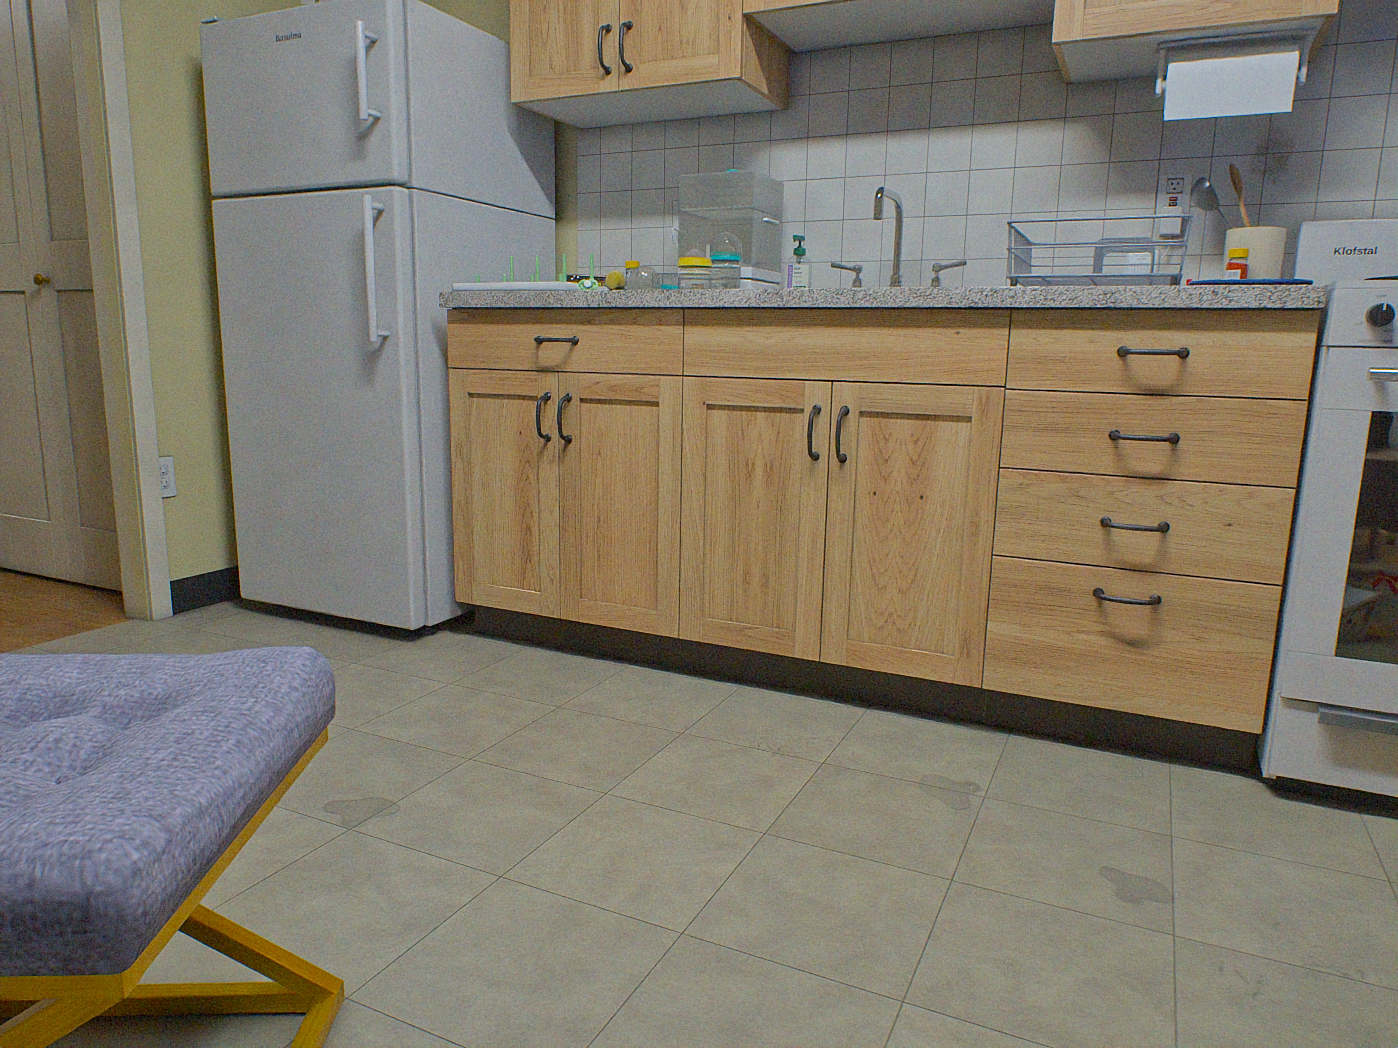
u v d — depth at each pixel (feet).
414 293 7.788
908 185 7.981
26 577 10.182
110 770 2.473
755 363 6.711
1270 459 5.439
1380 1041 3.621
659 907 4.424
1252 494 5.507
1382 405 5.007
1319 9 5.733
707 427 6.984
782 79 8.129
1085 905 4.499
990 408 6.067
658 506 7.243
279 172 7.936
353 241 7.709
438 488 8.237
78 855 2.073
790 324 6.553
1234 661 5.692
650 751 6.127
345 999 3.758
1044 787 5.719
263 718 2.916
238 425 8.651
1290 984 3.948
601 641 7.997
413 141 7.558
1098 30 6.262
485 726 6.474
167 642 8.111
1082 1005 3.804
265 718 2.923
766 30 7.648
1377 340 4.986
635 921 4.312
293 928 4.206
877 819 5.294
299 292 8.058
